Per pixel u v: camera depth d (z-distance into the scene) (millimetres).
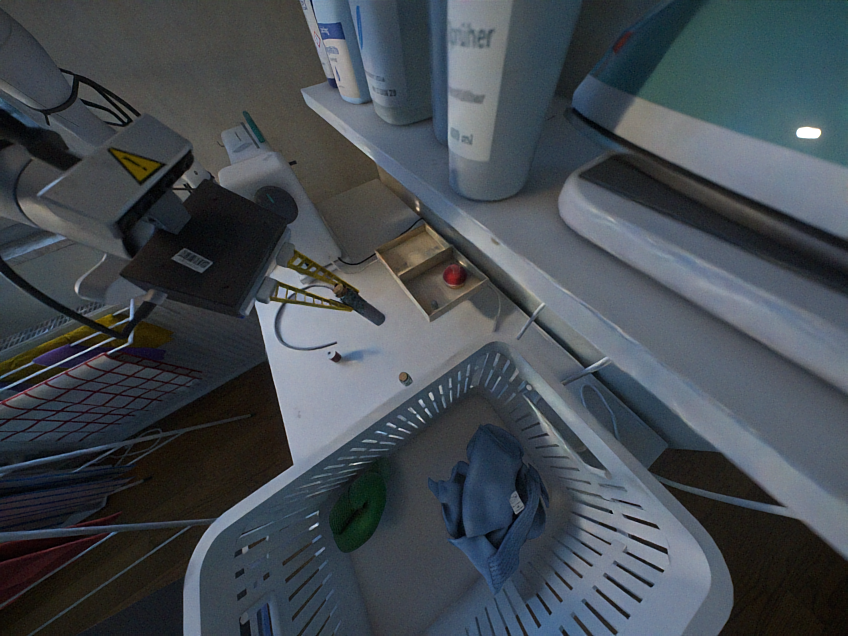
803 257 89
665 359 96
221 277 196
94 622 842
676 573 185
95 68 463
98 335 662
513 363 295
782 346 86
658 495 196
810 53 77
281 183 430
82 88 470
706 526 828
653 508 203
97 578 907
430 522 344
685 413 98
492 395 396
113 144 133
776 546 787
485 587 289
